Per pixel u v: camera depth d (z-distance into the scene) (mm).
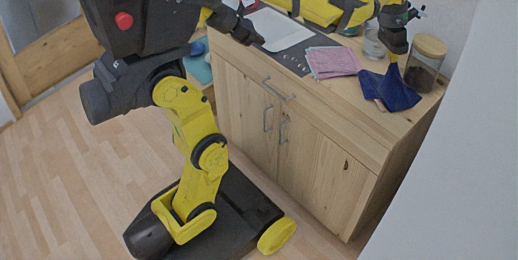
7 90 1919
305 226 1676
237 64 1439
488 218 633
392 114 1052
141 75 796
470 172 626
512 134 505
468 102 557
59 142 1988
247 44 1120
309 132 1299
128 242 1242
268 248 1477
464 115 578
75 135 2028
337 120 1137
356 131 1091
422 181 754
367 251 1111
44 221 1618
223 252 1409
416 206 812
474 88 532
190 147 1111
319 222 1690
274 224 1467
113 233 1614
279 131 1471
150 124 2092
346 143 1163
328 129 1200
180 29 749
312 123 1255
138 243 1236
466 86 544
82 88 760
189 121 1030
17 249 1481
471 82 531
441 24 1084
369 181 1169
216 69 1610
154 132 2051
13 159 1883
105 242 1577
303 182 1539
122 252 1550
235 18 1071
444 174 689
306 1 592
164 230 1286
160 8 661
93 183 1802
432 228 800
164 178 1842
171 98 882
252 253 1582
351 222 1401
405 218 869
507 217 586
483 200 626
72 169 1857
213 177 1234
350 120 1063
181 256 1389
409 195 814
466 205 673
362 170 1169
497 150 547
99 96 767
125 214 1689
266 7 1453
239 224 1497
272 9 1442
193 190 1299
